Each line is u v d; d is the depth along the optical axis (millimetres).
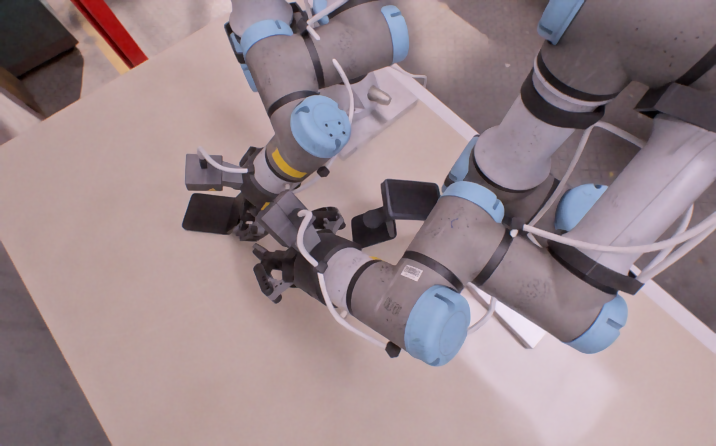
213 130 691
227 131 690
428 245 299
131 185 649
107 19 1197
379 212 547
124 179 653
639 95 1813
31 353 620
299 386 529
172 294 578
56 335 556
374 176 654
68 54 1922
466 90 1828
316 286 348
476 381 531
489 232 300
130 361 542
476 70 1874
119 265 596
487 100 1805
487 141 392
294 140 348
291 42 362
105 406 520
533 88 300
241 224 518
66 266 595
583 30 235
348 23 368
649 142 255
